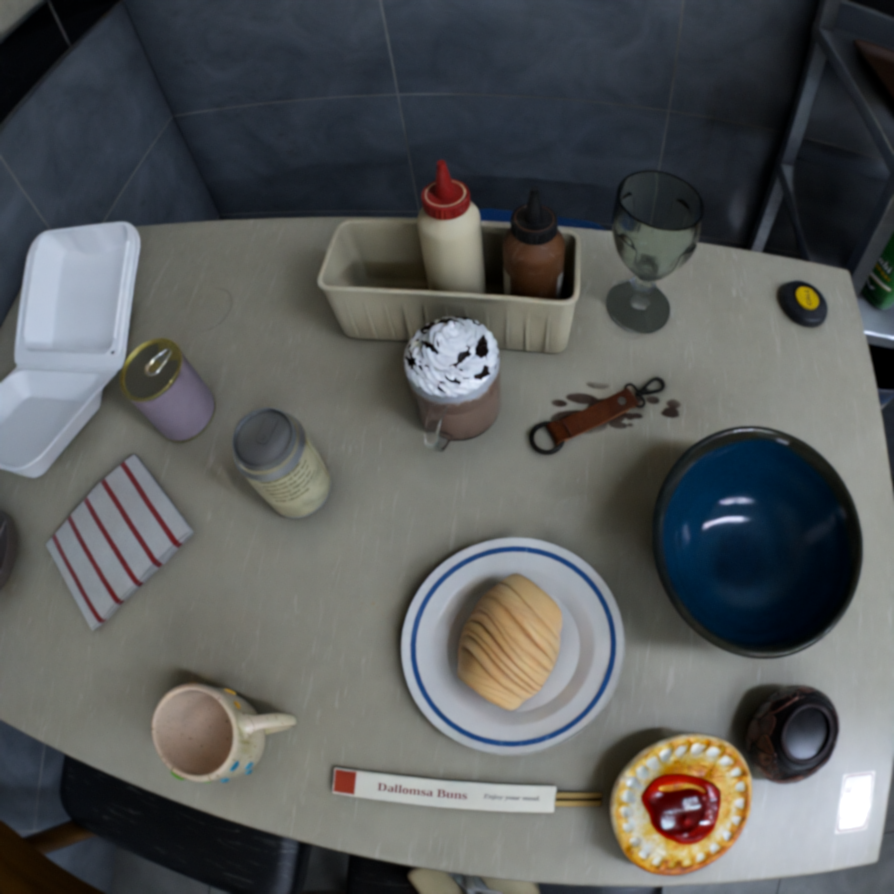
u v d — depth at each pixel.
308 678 0.538
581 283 0.697
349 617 0.560
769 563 0.521
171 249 0.803
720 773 0.421
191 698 0.493
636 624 0.529
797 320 0.641
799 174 0.949
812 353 0.628
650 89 0.954
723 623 0.483
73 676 0.552
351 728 0.515
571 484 0.594
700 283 0.683
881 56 0.643
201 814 0.728
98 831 0.722
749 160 1.033
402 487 0.611
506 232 0.574
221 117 1.152
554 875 0.437
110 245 0.721
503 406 0.638
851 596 0.428
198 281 0.766
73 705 0.538
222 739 0.511
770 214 1.082
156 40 0.964
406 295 0.602
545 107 1.044
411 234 0.651
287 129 1.174
